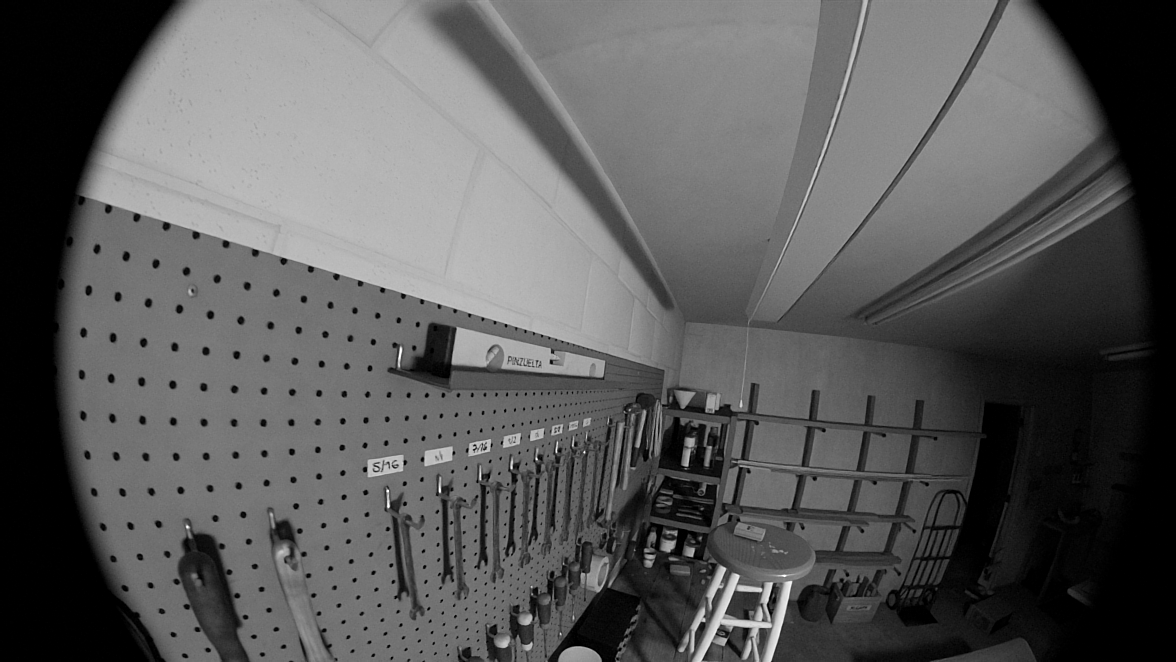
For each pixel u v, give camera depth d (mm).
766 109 441
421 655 265
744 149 571
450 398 351
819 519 1878
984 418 2224
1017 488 1248
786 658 1351
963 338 1372
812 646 1408
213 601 56
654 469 1765
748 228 923
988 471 2082
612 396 928
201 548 76
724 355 2559
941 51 77
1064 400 1002
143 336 57
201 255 93
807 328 2156
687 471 1730
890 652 1063
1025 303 624
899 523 1723
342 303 214
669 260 1339
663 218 971
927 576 1526
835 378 2198
